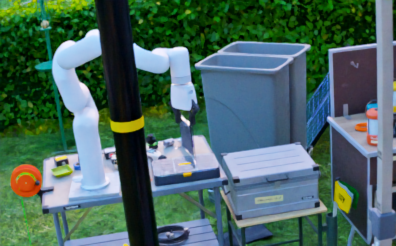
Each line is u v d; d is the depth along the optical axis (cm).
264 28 561.2
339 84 330.5
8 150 536.6
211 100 400.9
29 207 442.6
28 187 283.6
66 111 558.4
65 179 301.3
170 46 555.6
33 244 396.9
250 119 391.8
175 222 406.7
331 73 327.7
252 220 307.3
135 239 139.0
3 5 1237.9
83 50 259.8
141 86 558.7
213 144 411.7
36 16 523.8
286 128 398.6
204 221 342.8
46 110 550.4
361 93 334.2
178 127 553.8
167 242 323.9
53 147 535.8
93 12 534.8
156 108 581.9
